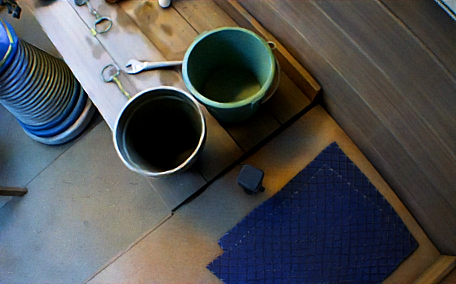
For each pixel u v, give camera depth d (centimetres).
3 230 196.6
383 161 88.7
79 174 197.5
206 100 80.9
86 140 200.4
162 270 96.1
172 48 106.3
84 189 195.9
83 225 192.7
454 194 67.0
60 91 169.5
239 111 88.7
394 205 93.6
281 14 81.6
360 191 94.4
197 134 93.1
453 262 81.2
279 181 97.3
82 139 200.8
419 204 84.8
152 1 110.0
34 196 198.0
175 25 107.6
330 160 96.3
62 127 183.9
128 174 195.0
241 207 97.0
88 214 193.4
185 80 82.4
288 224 94.1
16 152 203.7
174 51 106.1
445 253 88.0
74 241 191.7
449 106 52.1
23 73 143.5
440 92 51.9
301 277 91.7
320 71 85.7
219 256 94.5
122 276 96.7
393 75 60.5
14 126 206.7
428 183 74.3
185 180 99.4
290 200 94.8
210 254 95.7
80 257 190.0
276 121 99.9
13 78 141.3
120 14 110.2
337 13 61.9
